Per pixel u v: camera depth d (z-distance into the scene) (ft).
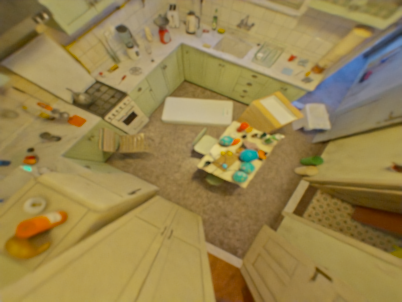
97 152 6.426
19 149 4.846
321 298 3.361
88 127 5.056
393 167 4.133
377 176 4.563
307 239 5.103
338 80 9.013
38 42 3.728
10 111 4.254
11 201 2.628
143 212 4.382
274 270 4.846
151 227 3.710
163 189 7.329
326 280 3.499
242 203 7.187
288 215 6.559
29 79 4.028
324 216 7.062
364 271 3.409
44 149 4.851
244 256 6.575
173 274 2.474
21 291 1.371
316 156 7.046
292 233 5.793
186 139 7.995
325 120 6.898
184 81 8.925
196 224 5.470
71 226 2.532
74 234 2.501
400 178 4.030
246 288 6.319
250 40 6.067
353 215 7.013
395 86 5.642
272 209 7.126
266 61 5.805
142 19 5.679
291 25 5.039
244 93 7.456
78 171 4.678
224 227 6.913
